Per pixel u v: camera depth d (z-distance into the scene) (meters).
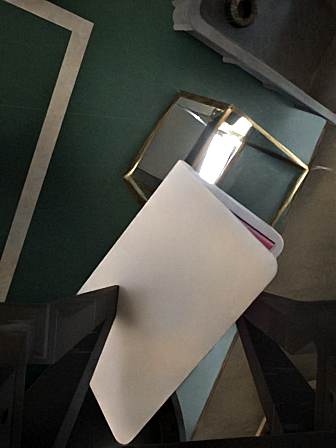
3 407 0.057
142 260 0.131
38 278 0.275
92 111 0.256
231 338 0.435
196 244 0.121
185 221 0.126
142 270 0.130
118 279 0.134
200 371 0.423
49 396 0.090
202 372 0.426
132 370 0.122
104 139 0.267
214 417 1.757
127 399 0.121
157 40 0.264
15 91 0.226
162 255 0.127
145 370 0.120
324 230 1.744
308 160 0.404
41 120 0.239
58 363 0.099
